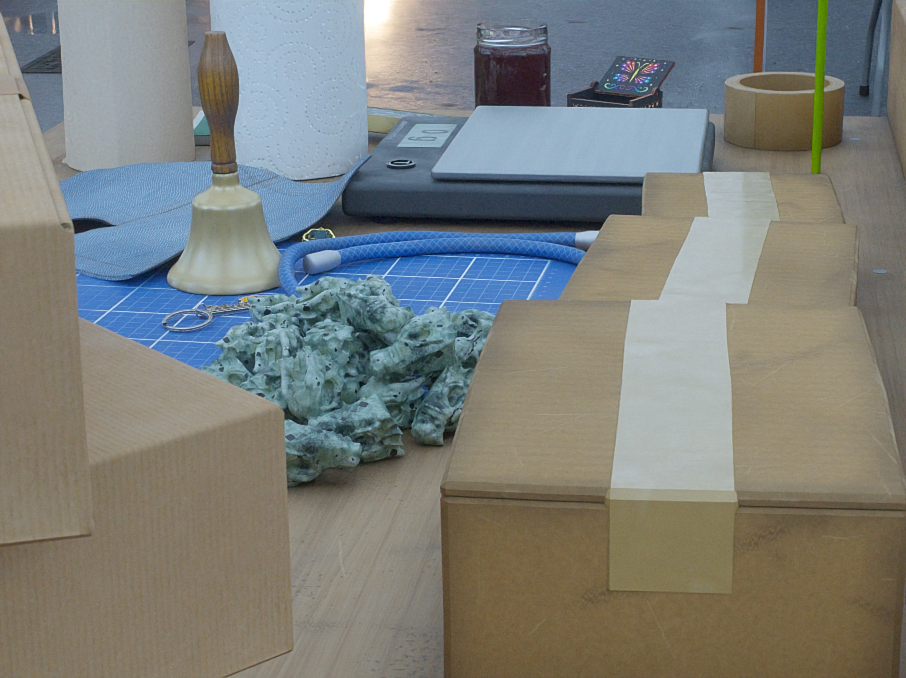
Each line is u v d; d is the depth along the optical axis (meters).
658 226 1.056
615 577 0.661
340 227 1.375
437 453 0.957
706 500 0.649
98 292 1.216
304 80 1.489
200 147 1.635
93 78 1.517
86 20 1.504
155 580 0.539
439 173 1.361
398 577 0.821
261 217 1.224
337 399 0.960
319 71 1.491
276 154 1.505
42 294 0.444
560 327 0.824
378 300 0.996
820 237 1.029
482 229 1.364
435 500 0.900
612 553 0.658
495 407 0.731
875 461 0.673
